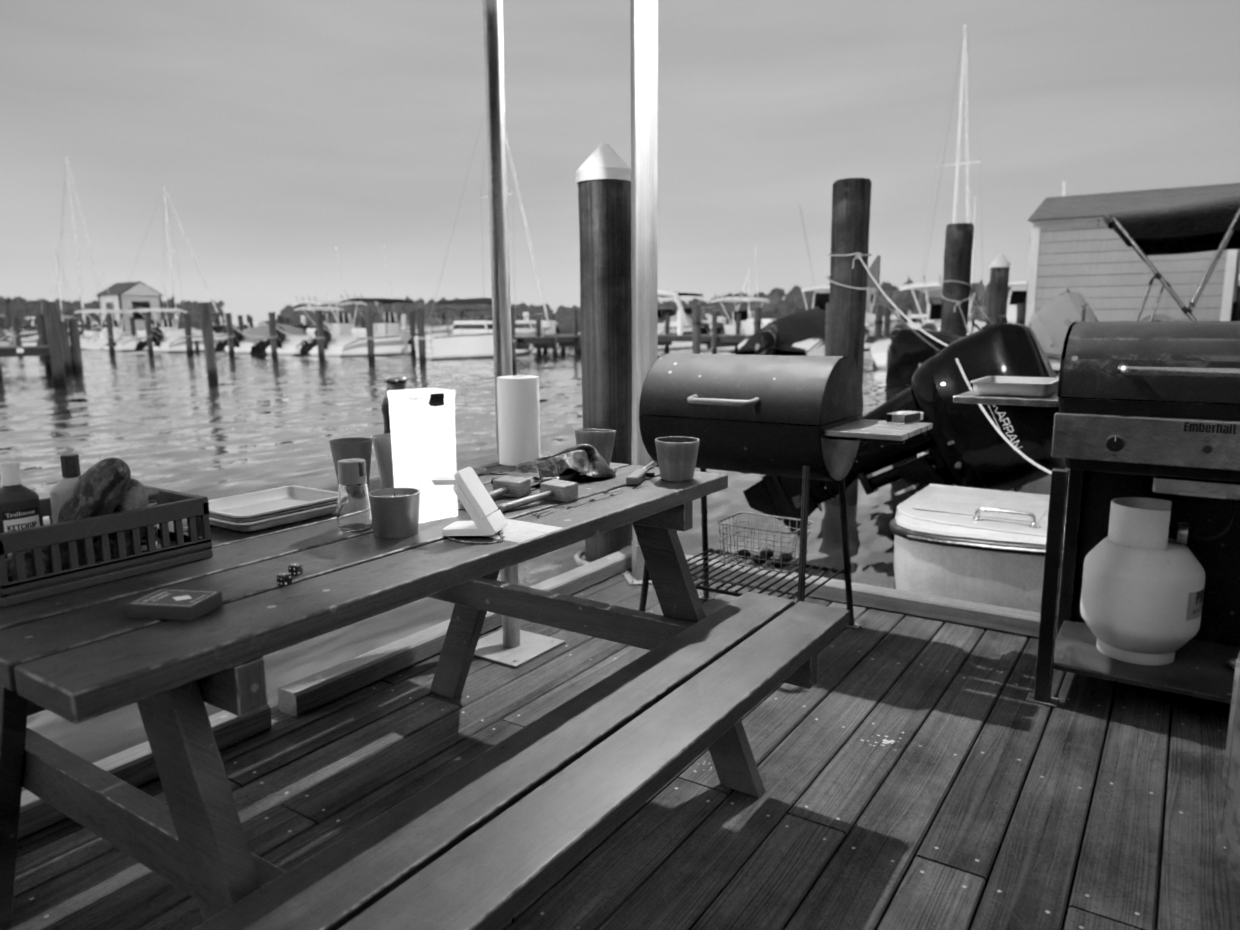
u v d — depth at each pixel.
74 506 1.236
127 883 1.705
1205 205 5.580
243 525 1.537
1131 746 2.217
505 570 2.842
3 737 1.388
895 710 2.431
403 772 2.115
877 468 4.770
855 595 3.306
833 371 2.638
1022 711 2.418
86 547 1.233
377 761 2.167
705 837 1.840
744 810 1.940
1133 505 2.559
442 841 1.112
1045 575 2.414
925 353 7.268
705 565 3.365
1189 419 2.158
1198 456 2.149
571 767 1.294
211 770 1.068
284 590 1.219
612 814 1.184
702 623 1.905
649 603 3.363
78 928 1.576
